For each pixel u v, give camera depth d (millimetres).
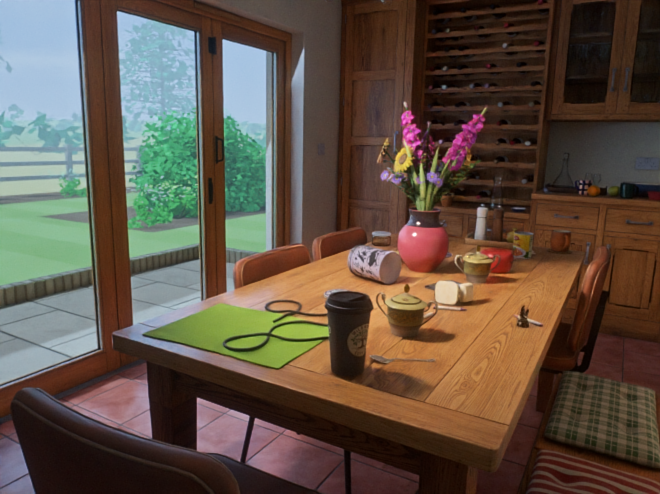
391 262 1694
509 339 1230
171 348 1132
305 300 1501
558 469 1166
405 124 1848
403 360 1097
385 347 1165
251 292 1569
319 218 4121
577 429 1333
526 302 1529
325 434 1021
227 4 2949
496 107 3757
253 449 2058
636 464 1252
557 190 3641
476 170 4196
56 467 733
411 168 1795
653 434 1323
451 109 3923
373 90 4011
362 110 4084
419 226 1820
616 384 1588
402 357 1112
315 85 3848
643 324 3316
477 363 1089
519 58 3799
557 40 3548
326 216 4215
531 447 2111
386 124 4001
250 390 1013
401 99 3899
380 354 1126
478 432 825
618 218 3295
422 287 1667
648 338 3313
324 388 963
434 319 1361
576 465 1176
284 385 971
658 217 3183
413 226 1831
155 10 2668
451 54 3859
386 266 1680
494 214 2391
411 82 3840
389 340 1208
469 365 1079
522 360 1109
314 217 4053
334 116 4142
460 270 1908
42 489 800
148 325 1270
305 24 3645
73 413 725
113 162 2556
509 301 1536
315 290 1606
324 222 4198
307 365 1061
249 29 3293
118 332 1218
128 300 2733
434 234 1803
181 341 1164
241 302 1469
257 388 1003
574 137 3885
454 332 1269
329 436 1017
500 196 4132
